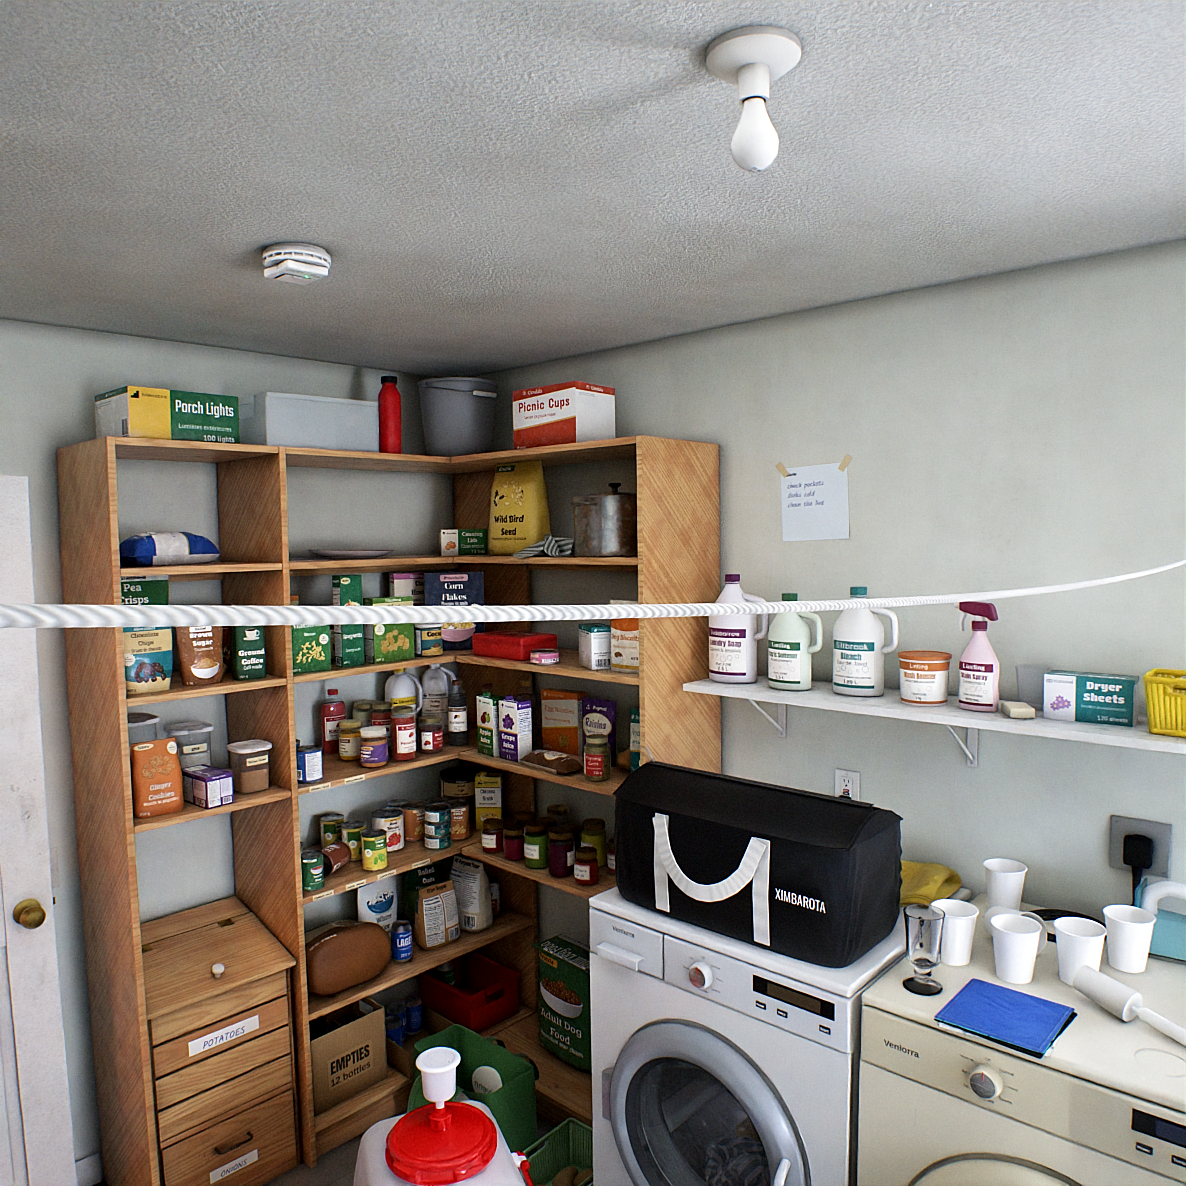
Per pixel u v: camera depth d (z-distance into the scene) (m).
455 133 1.310
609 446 2.444
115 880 2.270
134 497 2.565
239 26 1.012
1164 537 1.865
